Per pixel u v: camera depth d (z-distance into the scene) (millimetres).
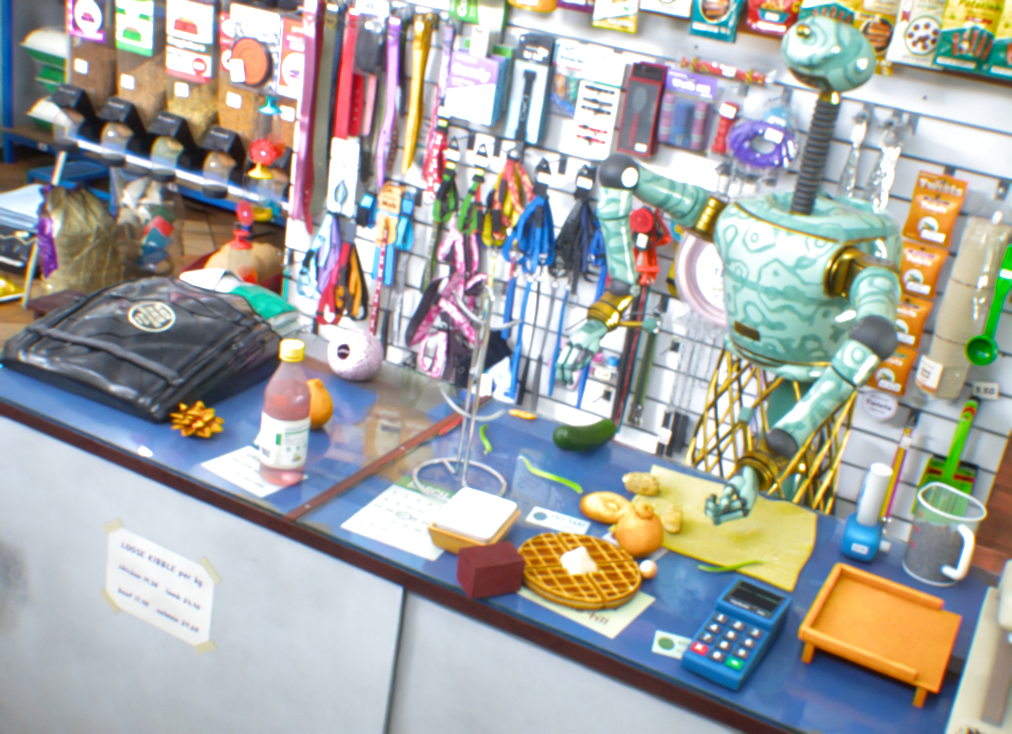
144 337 2037
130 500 1881
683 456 3377
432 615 1693
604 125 3124
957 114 2812
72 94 4317
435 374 3606
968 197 2852
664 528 1854
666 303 3268
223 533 1810
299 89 3606
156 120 4174
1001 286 2730
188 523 1838
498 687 1676
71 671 2067
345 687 1786
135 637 1967
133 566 1920
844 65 1964
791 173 3036
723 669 1508
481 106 3211
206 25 4073
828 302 2103
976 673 1541
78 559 1976
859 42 1961
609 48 3157
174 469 1810
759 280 2121
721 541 1859
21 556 2040
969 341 2788
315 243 3652
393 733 1790
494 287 3497
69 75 4481
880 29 2683
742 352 2238
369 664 1752
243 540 1795
